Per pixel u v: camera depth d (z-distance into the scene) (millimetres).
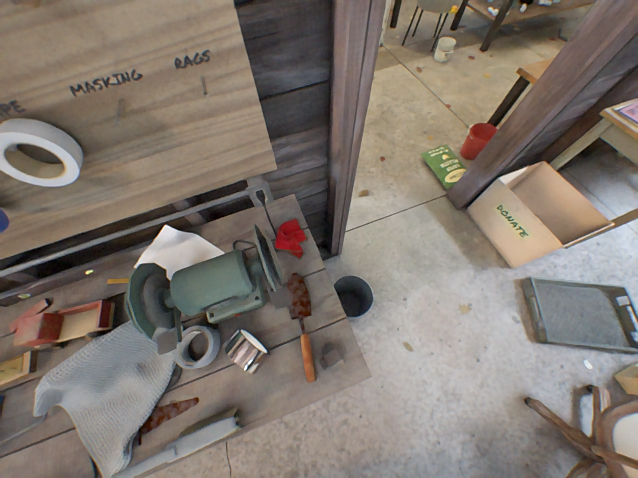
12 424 588
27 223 569
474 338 1433
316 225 1403
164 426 576
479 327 1460
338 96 636
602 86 1230
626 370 1298
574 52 923
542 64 1662
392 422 1266
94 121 441
